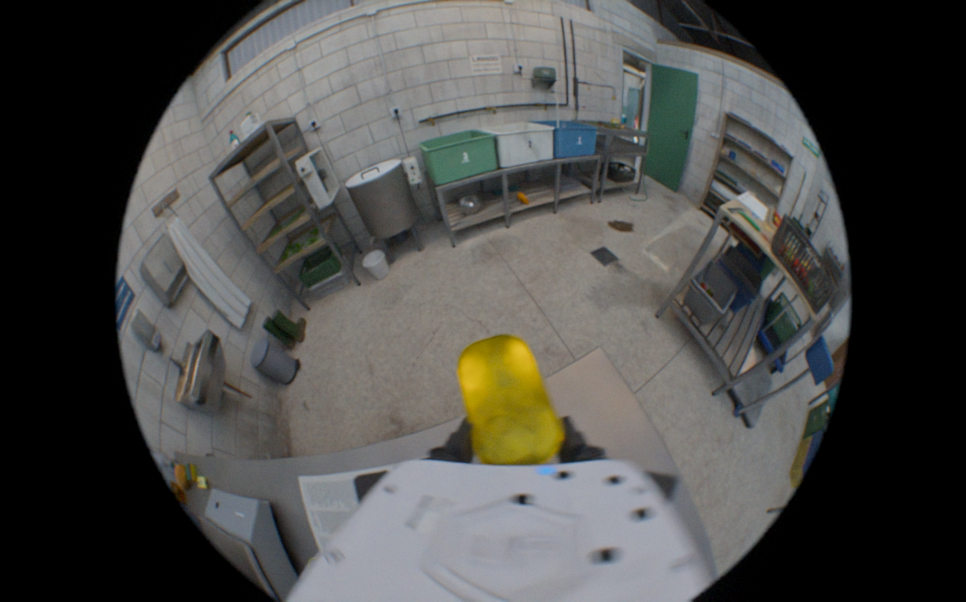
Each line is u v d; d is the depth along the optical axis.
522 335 1.290
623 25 0.791
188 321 0.454
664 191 2.345
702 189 1.900
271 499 0.133
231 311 0.866
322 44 0.545
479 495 0.050
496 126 1.680
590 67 1.365
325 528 0.128
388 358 1.297
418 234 2.133
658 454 0.164
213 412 0.454
